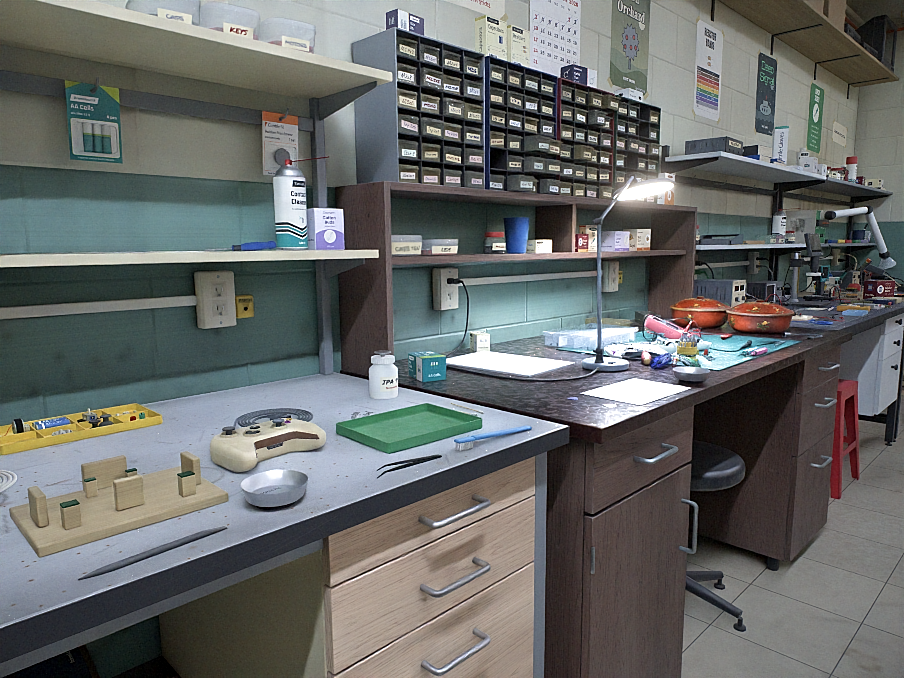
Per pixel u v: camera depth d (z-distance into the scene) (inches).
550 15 80.77
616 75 92.92
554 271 86.88
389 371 50.47
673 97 105.82
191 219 51.31
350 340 61.17
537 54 79.69
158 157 49.05
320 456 36.96
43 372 44.96
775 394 78.17
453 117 61.67
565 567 46.37
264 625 36.76
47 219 44.25
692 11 107.63
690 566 82.53
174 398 51.72
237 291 54.67
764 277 143.74
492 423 43.47
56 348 45.39
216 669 42.66
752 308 84.59
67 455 37.56
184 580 24.69
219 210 52.88
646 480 49.46
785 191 142.63
